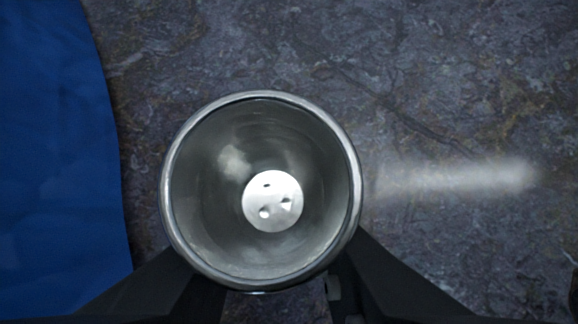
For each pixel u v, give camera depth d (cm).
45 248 12.8
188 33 17.9
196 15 18.0
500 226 15.9
